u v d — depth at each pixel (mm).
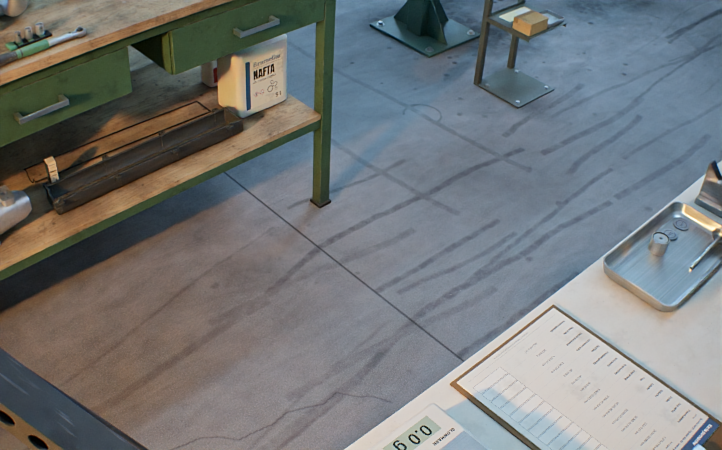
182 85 2660
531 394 1096
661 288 1266
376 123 3201
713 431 1057
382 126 3188
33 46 1744
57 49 1774
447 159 3050
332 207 2803
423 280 2564
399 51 3648
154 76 2696
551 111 3351
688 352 1171
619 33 3957
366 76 3466
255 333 2359
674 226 1385
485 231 2756
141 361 2250
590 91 3499
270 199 2816
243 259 2587
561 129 3254
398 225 2753
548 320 1202
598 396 1098
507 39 3807
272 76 2511
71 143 2390
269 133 2476
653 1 4303
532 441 1037
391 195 2870
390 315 2445
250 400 2178
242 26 2157
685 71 3717
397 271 2587
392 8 3976
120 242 2610
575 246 2725
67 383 2170
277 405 2172
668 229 1372
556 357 1148
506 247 2702
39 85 1810
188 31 2040
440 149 3095
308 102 3288
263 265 2572
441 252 2665
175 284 2485
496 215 2822
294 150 3037
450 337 2392
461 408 1078
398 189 2898
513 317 2466
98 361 2237
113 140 2411
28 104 1815
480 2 4096
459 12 3990
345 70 3494
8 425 513
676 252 1333
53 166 2176
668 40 3951
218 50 2142
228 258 2586
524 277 2599
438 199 2869
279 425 2124
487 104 3357
